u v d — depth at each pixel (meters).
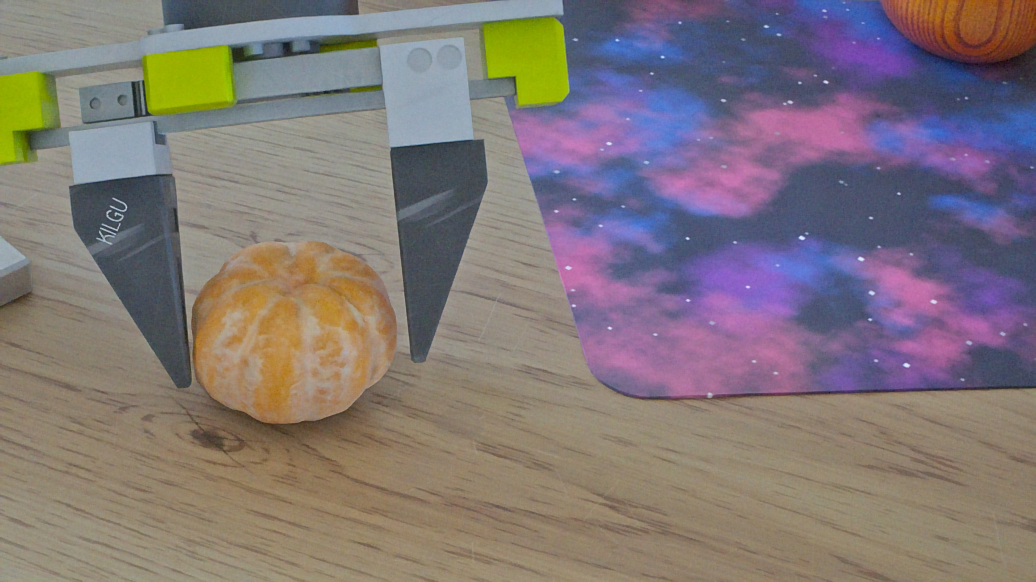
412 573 0.534
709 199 0.665
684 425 0.582
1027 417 0.594
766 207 0.663
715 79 0.722
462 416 0.580
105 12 0.739
